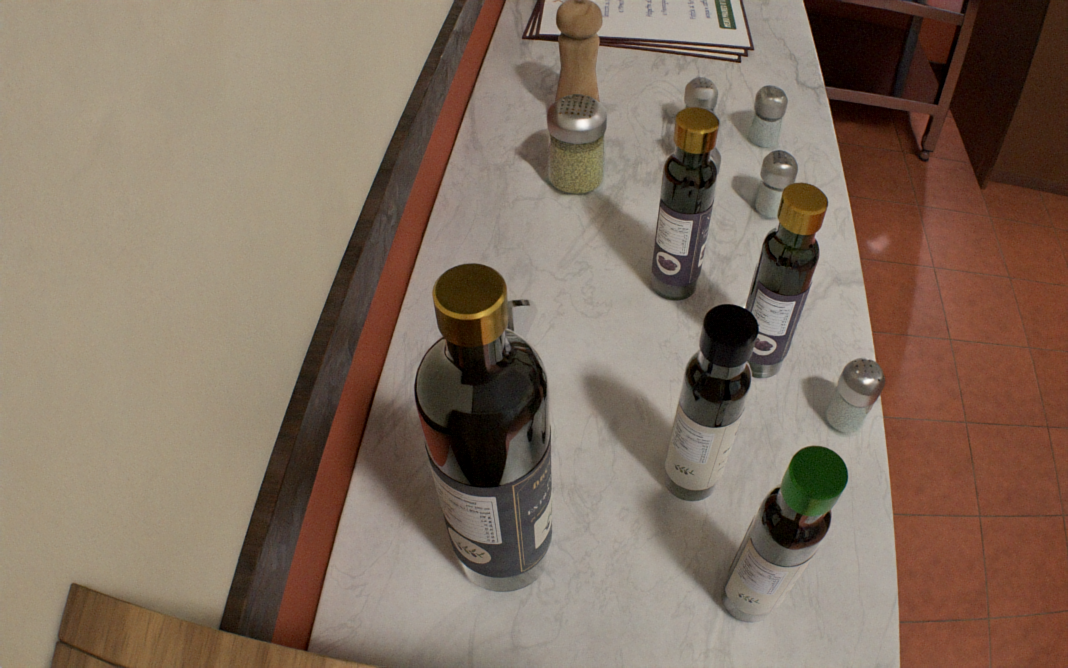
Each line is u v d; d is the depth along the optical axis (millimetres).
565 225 841
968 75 2381
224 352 419
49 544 258
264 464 483
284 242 489
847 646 561
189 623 261
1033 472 1670
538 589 597
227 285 416
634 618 582
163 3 307
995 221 2208
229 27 375
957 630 1441
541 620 581
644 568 608
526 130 941
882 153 2385
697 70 1028
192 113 354
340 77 548
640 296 781
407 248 784
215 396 412
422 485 652
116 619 258
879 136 2441
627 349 741
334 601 585
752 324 505
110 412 308
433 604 587
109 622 257
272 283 477
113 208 298
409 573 603
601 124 808
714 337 499
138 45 295
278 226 477
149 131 318
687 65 1035
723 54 1050
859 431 685
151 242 333
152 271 337
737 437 682
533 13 1113
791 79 1023
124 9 277
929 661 1404
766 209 842
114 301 307
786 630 573
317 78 506
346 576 599
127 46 286
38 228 247
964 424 1762
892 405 1799
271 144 451
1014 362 1875
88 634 252
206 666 251
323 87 519
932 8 1956
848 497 644
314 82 502
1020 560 1529
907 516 1617
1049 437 1729
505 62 1035
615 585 599
